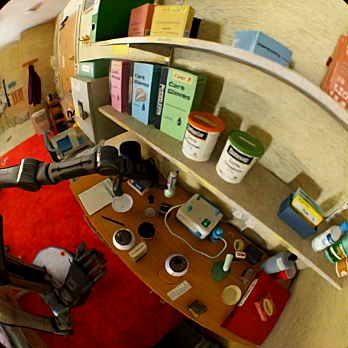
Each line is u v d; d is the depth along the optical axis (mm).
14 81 1463
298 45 187
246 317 362
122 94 488
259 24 215
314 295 286
